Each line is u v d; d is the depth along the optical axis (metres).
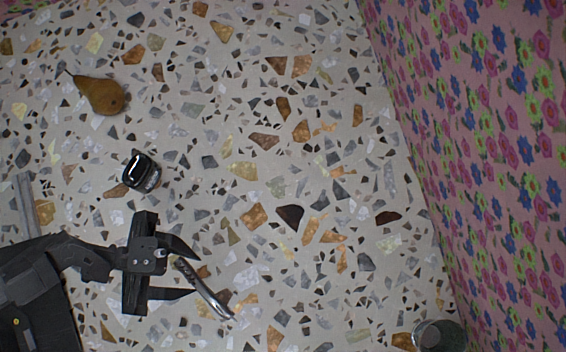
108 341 1.046
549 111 0.530
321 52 1.142
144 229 0.779
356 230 1.086
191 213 1.088
